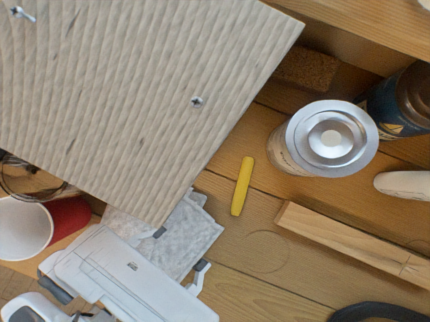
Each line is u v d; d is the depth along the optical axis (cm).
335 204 42.0
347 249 39.3
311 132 31.2
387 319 41.2
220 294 41.4
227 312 41.3
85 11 17.7
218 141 18.4
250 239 41.7
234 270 41.7
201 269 33.1
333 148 31.1
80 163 20.0
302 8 24.0
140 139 19.0
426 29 22.7
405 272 39.2
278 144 34.5
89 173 20.1
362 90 42.7
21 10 16.9
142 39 17.6
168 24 17.2
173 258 39.8
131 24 17.5
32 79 19.1
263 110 42.6
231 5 16.5
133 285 29.1
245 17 16.5
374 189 42.1
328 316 41.2
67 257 28.3
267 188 42.1
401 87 31.0
